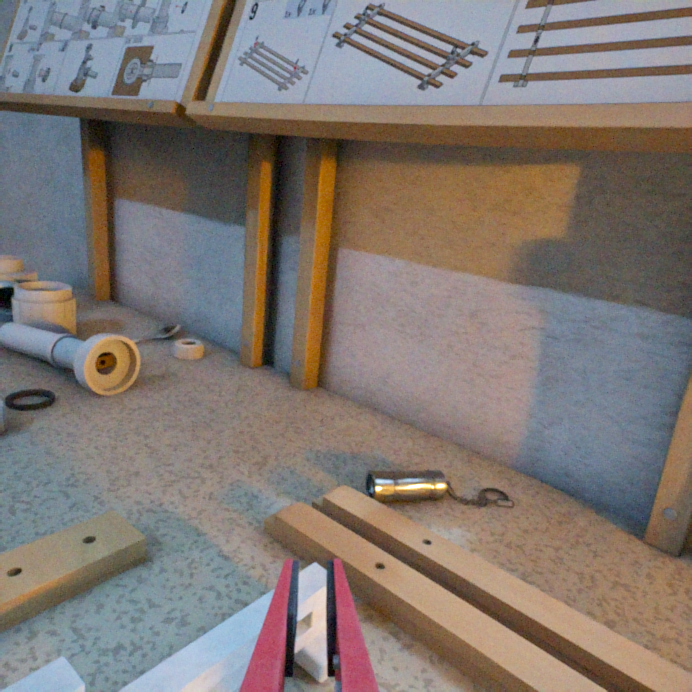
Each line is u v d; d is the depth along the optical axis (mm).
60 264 1086
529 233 495
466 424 565
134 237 907
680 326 434
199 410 584
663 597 385
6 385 602
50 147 1031
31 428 519
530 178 487
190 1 568
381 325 615
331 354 670
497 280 520
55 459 473
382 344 618
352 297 635
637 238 443
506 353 526
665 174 425
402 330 597
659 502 429
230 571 364
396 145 567
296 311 645
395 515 403
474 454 549
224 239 765
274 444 529
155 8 603
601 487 490
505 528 438
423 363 587
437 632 314
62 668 206
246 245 683
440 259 555
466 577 349
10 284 765
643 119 286
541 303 497
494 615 341
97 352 595
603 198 454
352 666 120
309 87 448
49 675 203
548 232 484
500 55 356
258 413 590
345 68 430
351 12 438
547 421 511
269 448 521
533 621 324
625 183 442
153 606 332
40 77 726
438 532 424
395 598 330
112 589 342
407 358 599
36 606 320
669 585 397
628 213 444
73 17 705
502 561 400
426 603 325
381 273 603
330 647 146
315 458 511
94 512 410
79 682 201
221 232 766
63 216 1046
